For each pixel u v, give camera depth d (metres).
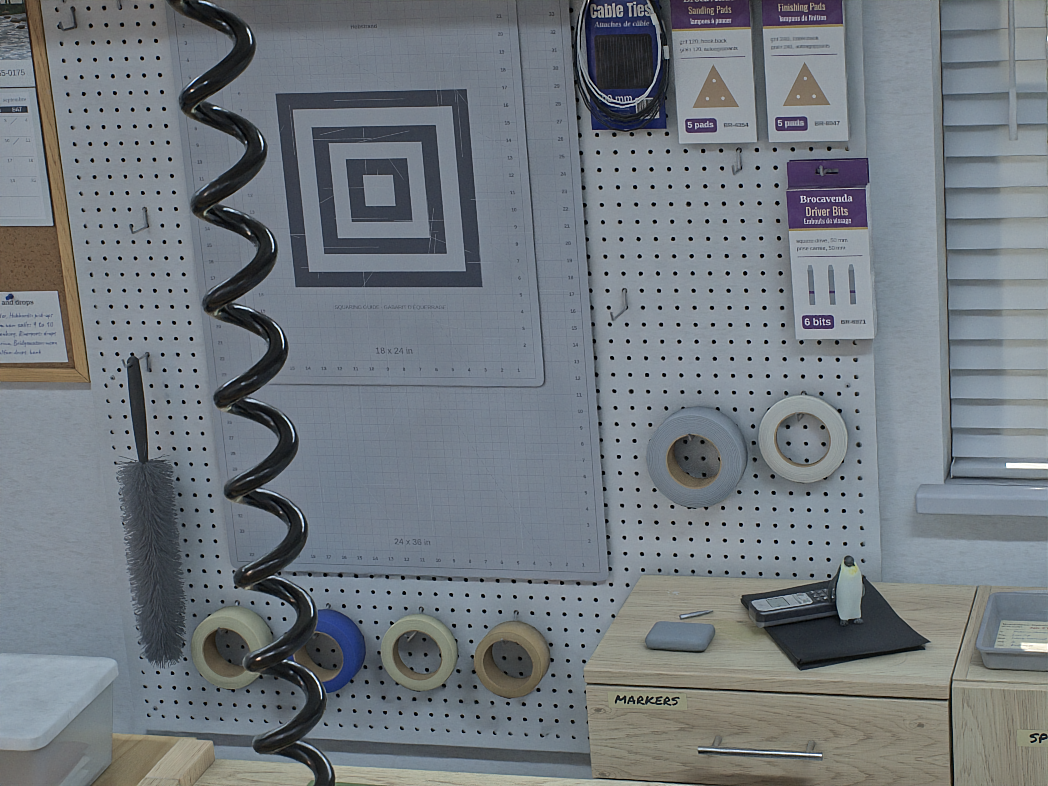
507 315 3.708
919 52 3.465
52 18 3.775
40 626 4.140
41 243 3.911
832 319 3.550
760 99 3.520
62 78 3.801
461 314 3.728
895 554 3.698
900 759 3.380
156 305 3.899
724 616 3.606
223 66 0.676
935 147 3.513
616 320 3.678
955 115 3.510
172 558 3.926
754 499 3.705
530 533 3.809
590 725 3.491
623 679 3.456
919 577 3.699
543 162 3.625
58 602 4.116
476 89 3.616
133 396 3.858
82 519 4.056
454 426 3.789
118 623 4.097
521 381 3.734
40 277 3.930
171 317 3.874
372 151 3.688
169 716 4.095
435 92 3.634
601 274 3.663
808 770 3.422
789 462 3.641
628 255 3.642
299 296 3.790
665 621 3.545
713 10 3.476
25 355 3.979
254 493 0.727
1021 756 3.331
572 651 3.861
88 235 3.869
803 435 3.654
